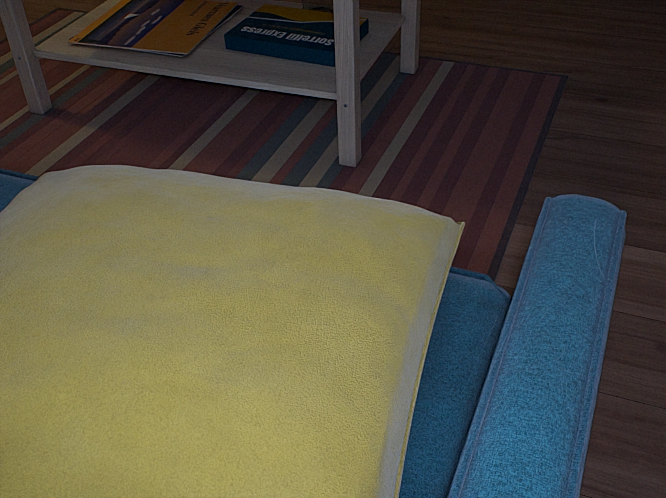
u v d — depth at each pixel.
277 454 0.442
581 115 1.846
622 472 1.075
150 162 1.743
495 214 1.545
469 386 0.638
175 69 1.752
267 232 0.591
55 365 0.482
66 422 0.457
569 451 0.442
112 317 0.511
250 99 1.960
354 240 0.595
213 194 0.643
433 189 1.620
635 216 1.530
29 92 1.905
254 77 1.706
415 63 2.023
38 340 0.500
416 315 0.578
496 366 0.489
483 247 1.465
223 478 0.431
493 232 1.500
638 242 1.466
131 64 1.781
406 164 1.699
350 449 0.460
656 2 2.364
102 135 1.845
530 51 2.128
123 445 0.444
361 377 0.498
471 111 1.872
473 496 0.419
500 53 2.125
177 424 0.449
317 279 0.552
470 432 0.451
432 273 0.625
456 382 0.638
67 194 0.642
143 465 0.437
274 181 1.666
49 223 0.606
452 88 1.967
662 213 1.534
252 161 1.731
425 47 2.172
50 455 0.446
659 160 1.683
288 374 0.478
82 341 0.493
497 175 1.653
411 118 1.856
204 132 1.840
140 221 0.602
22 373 0.482
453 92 1.951
